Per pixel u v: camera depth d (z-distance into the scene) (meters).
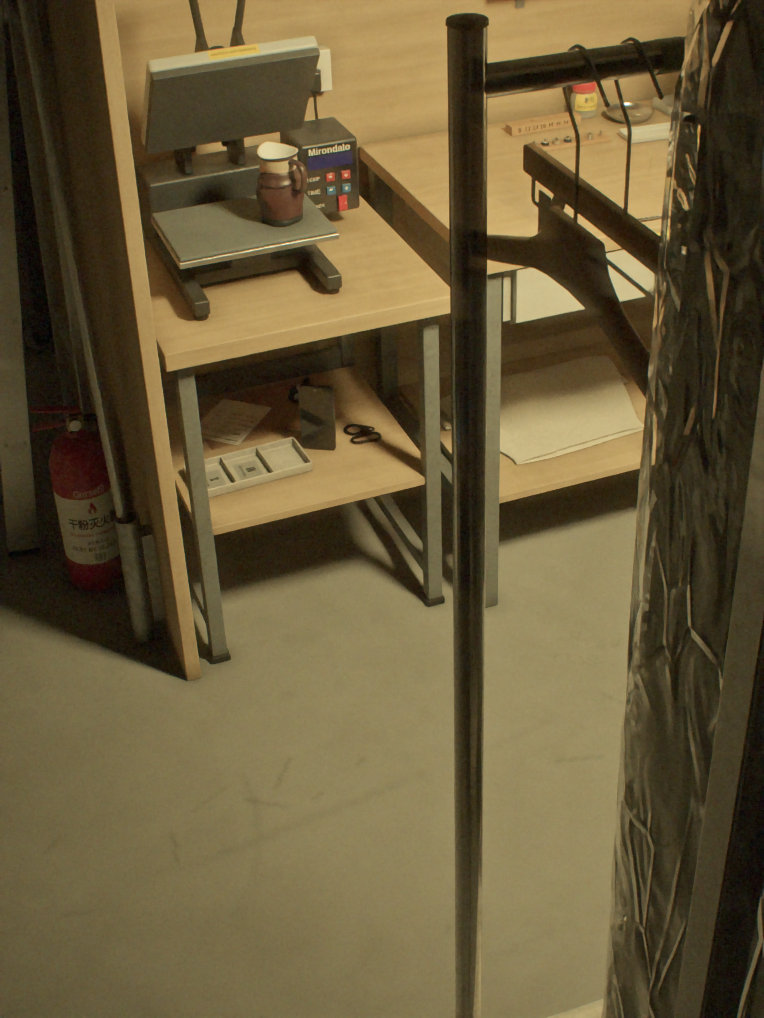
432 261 3.309
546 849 2.497
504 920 2.371
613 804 2.579
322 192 2.843
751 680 0.618
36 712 2.826
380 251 2.818
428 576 3.024
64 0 2.436
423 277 2.716
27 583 3.174
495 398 2.779
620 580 3.118
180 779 2.665
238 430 3.059
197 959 2.323
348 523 3.326
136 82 2.845
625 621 3.003
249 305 2.643
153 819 2.583
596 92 3.234
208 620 2.874
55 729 2.784
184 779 2.664
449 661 2.918
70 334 3.059
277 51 2.485
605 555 3.194
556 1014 2.214
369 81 3.025
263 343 2.556
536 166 1.244
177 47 2.838
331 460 2.953
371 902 2.412
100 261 2.714
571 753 2.690
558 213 1.132
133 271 2.395
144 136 2.604
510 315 2.699
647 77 3.261
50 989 2.277
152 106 2.490
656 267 1.086
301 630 3.013
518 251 1.213
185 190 2.785
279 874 2.469
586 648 2.937
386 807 2.592
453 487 1.204
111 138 2.270
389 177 2.947
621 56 1.041
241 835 2.546
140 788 2.648
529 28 3.092
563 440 3.141
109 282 2.658
